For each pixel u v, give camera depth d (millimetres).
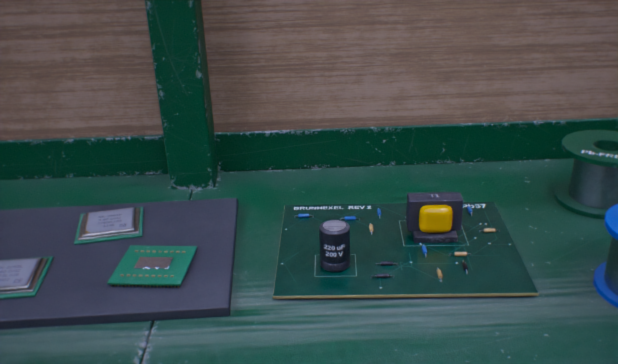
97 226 392
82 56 446
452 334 309
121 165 476
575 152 401
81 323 322
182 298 330
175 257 360
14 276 346
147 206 422
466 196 435
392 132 471
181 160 448
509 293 331
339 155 478
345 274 350
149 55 447
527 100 469
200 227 396
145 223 402
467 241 377
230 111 466
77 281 347
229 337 311
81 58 446
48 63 447
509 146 479
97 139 467
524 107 471
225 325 320
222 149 473
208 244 377
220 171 481
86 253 372
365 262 360
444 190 444
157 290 337
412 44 449
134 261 357
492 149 480
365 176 468
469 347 300
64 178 479
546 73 461
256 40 444
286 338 309
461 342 303
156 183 467
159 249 368
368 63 454
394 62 454
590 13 443
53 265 362
